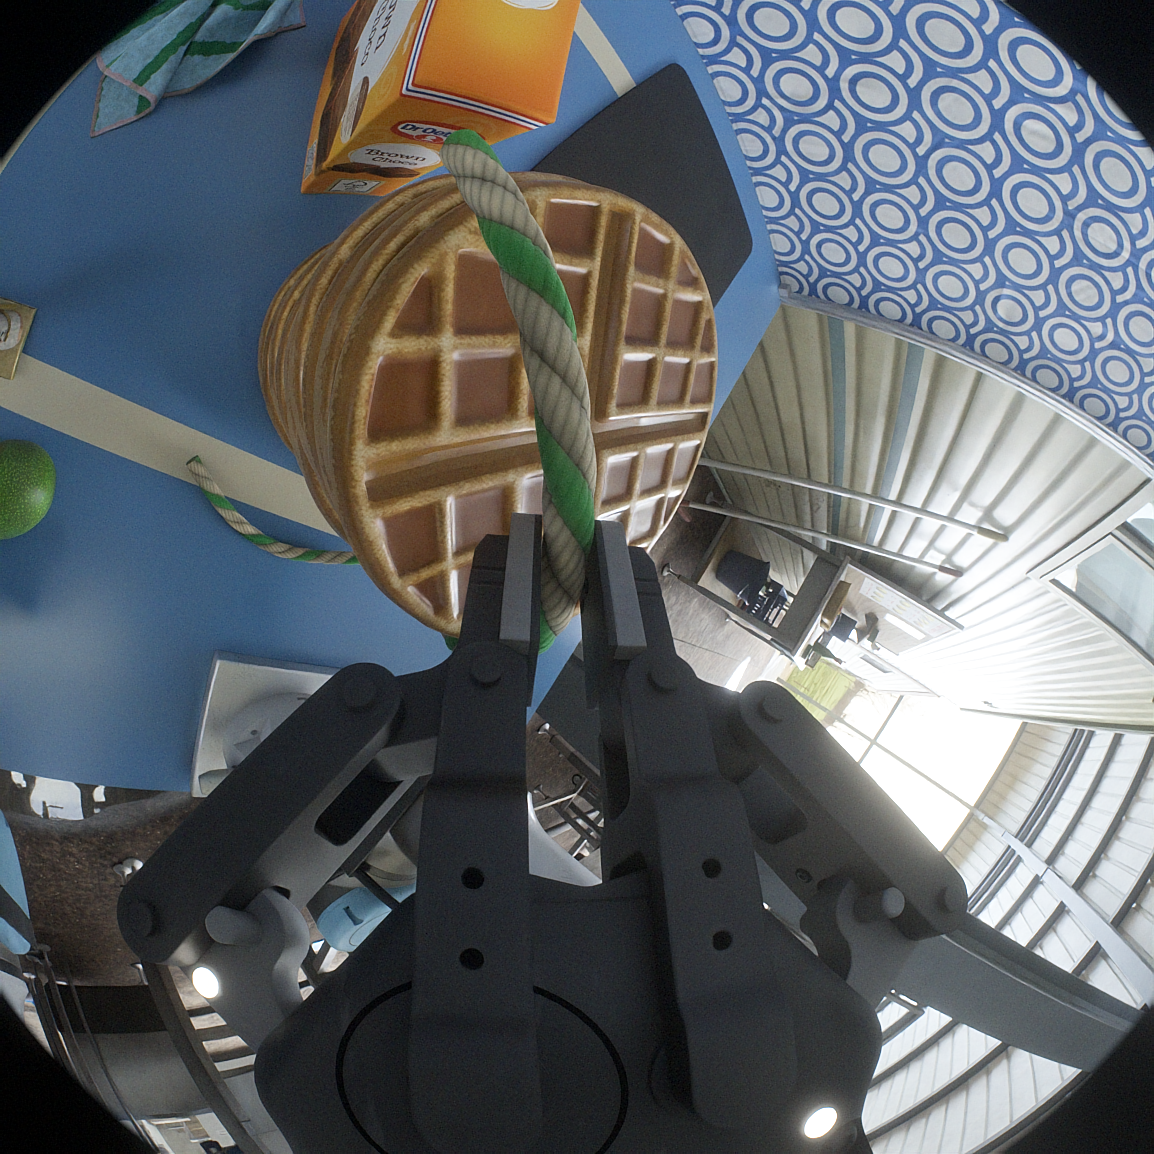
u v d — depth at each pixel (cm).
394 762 6.0
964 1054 173.2
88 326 11.2
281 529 28.3
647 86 25.4
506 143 23.3
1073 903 192.9
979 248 28.5
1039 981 42.8
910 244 36.5
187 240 13.5
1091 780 378.8
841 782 5.7
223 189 13.1
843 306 56.6
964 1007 42.3
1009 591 115.9
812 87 22.9
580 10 16.1
